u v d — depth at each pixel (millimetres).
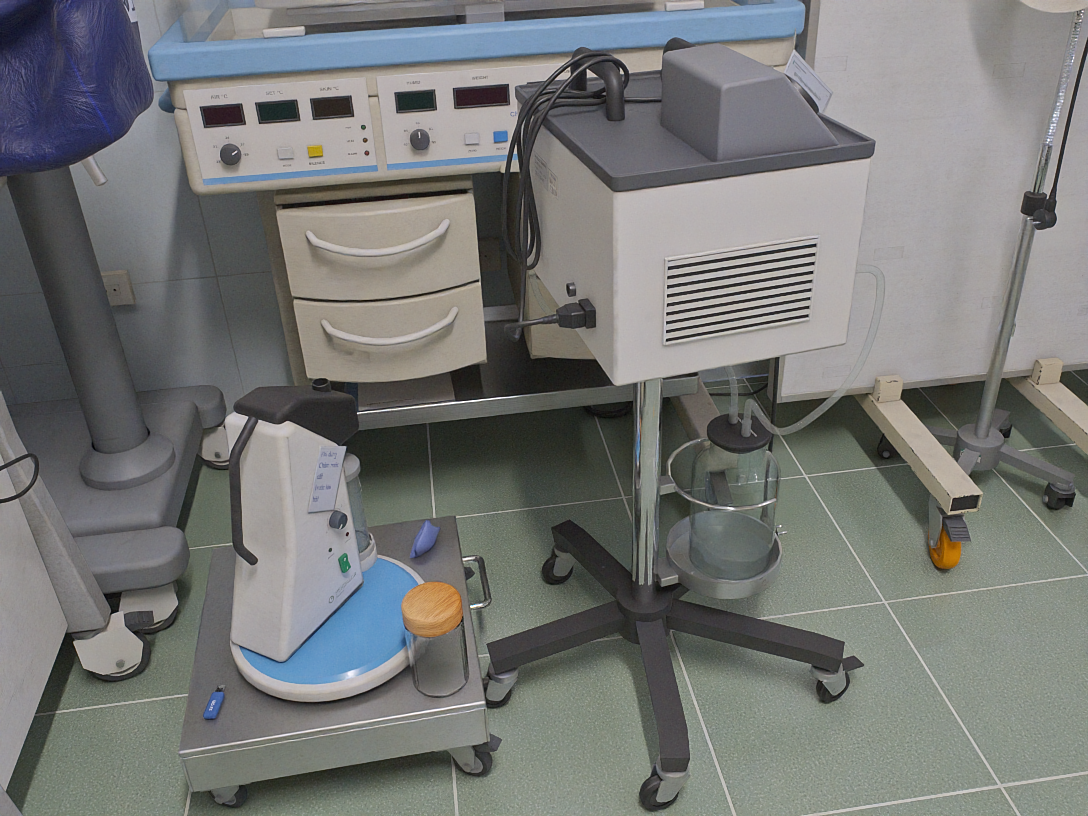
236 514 1324
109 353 1743
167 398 2154
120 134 1152
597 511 2069
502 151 1565
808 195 1086
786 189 1075
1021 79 1763
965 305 1992
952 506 1791
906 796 1463
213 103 1466
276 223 1872
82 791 1524
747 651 1719
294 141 1511
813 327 1178
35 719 1649
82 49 1102
